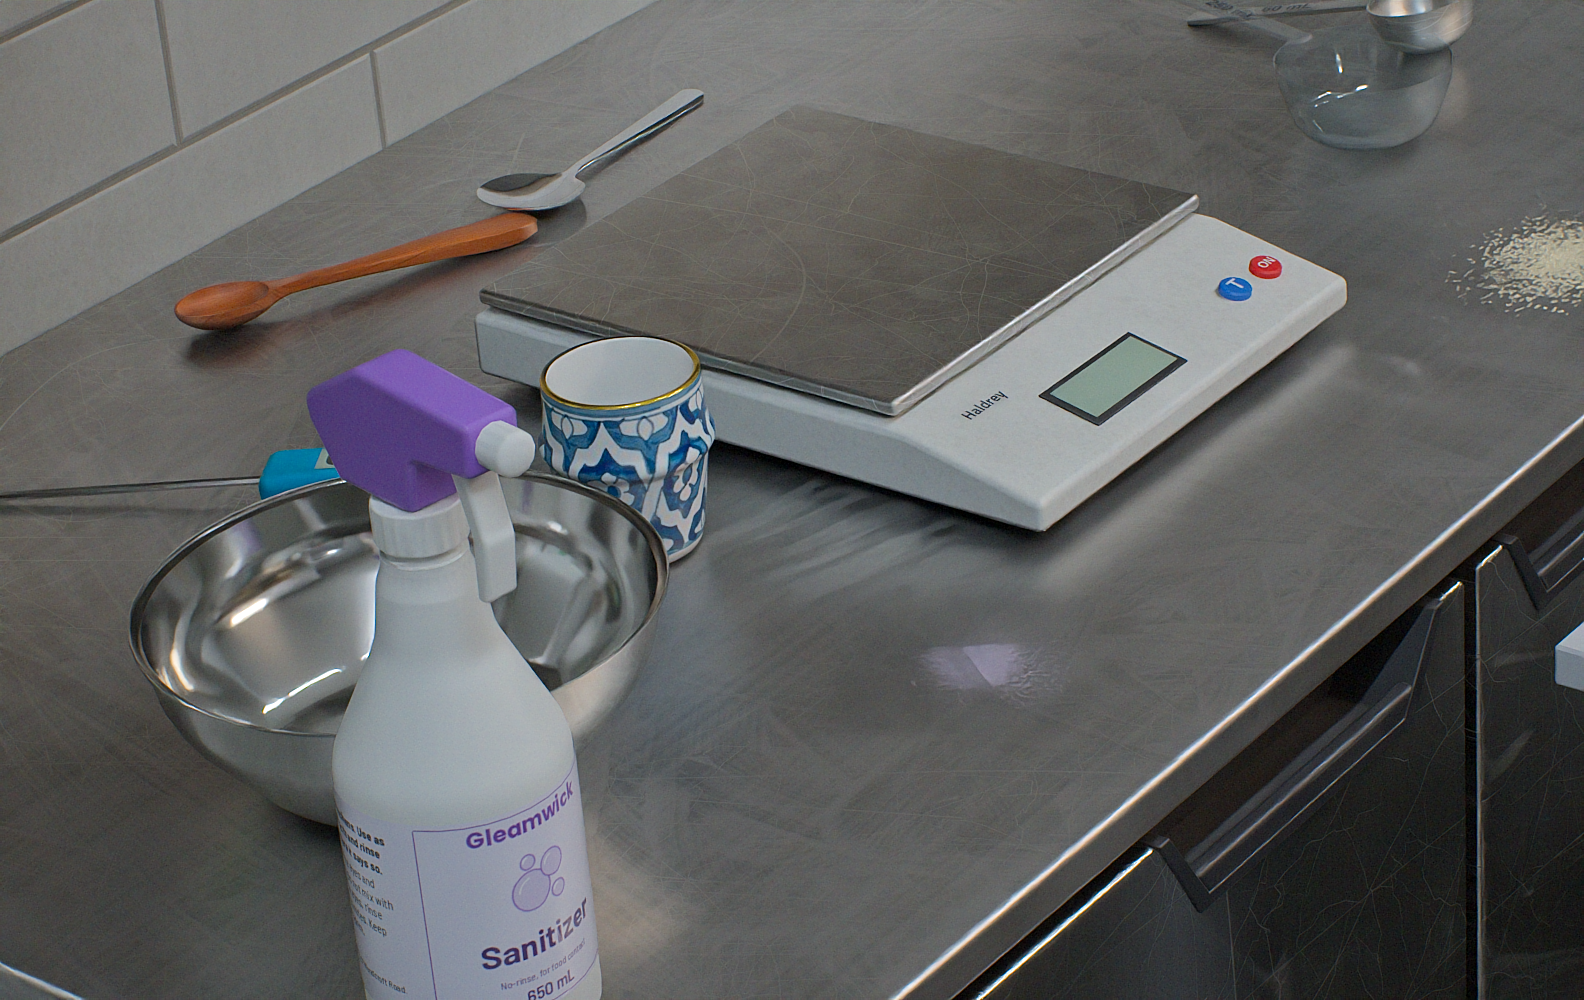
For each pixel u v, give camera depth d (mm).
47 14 2168
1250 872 1805
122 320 2176
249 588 1813
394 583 1513
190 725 1686
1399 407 1981
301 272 2210
